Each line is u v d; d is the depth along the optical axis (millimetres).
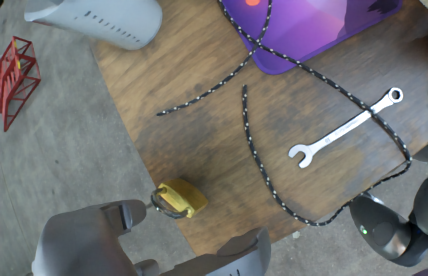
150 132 315
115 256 72
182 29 309
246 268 93
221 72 289
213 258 98
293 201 255
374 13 232
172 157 303
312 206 248
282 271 1086
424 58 214
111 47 348
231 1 287
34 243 1738
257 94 274
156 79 317
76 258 65
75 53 1622
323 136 249
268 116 269
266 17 272
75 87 1593
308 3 257
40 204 1697
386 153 226
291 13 263
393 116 225
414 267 870
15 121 1884
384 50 230
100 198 1464
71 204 1559
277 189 261
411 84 219
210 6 299
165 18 319
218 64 291
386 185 962
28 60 1738
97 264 65
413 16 218
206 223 285
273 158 264
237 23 283
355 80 240
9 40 2074
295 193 255
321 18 252
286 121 262
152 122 315
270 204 262
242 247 105
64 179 1591
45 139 1690
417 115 216
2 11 2269
